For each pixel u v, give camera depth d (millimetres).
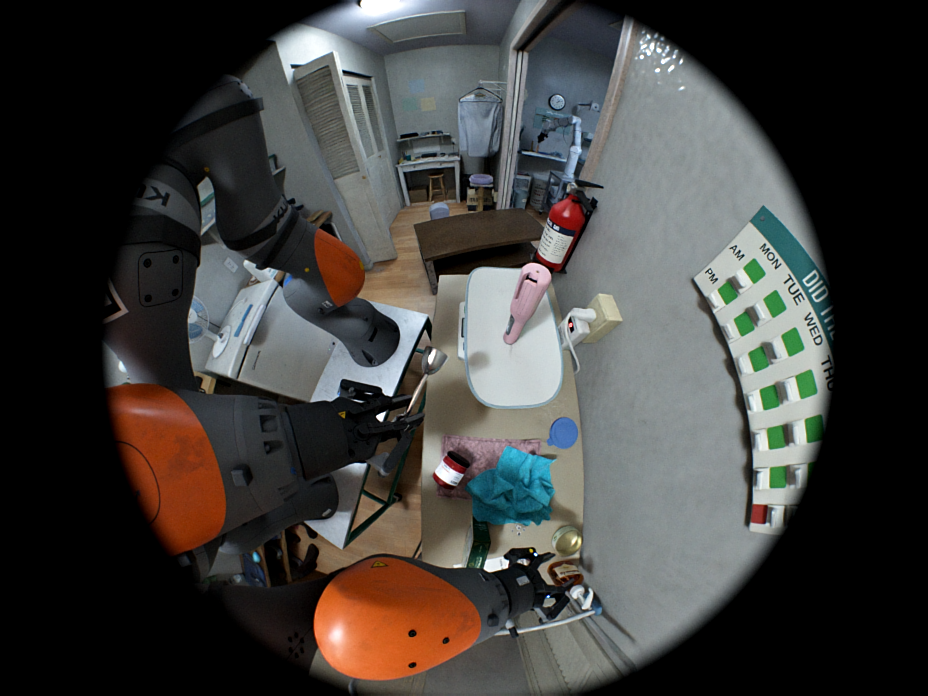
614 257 335
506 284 612
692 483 116
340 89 357
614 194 279
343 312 479
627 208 256
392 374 651
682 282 174
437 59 681
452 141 1848
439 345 570
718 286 108
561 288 629
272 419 90
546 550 307
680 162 98
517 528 344
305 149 603
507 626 69
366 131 1103
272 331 746
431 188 2394
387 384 635
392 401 237
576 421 465
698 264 138
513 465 411
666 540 108
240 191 89
